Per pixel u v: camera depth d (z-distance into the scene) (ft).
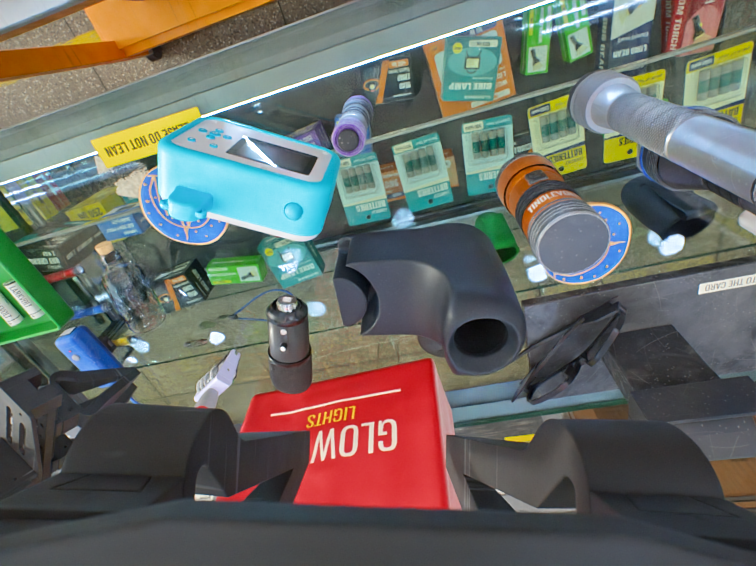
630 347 1.359
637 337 1.384
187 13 3.071
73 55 2.775
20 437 1.010
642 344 1.355
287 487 0.363
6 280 1.497
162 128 1.176
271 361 1.475
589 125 1.007
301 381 1.522
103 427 0.215
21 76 2.423
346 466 1.315
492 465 0.312
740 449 1.137
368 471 1.277
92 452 0.207
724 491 4.164
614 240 1.266
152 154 1.220
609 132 1.013
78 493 0.179
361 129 0.860
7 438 1.047
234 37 3.774
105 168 1.252
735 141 0.601
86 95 4.125
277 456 0.336
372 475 1.262
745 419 1.147
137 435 0.212
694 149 0.661
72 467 0.204
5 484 0.988
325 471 1.323
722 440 1.150
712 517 0.175
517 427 5.298
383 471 1.260
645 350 1.333
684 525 0.166
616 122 0.890
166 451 0.206
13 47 3.928
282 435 0.349
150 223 1.325
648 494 0.196
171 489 0.189
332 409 1.539
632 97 0.869
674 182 1.052
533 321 1.418
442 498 1.133
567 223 0.850
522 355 1.468
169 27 3.128
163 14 3.083
